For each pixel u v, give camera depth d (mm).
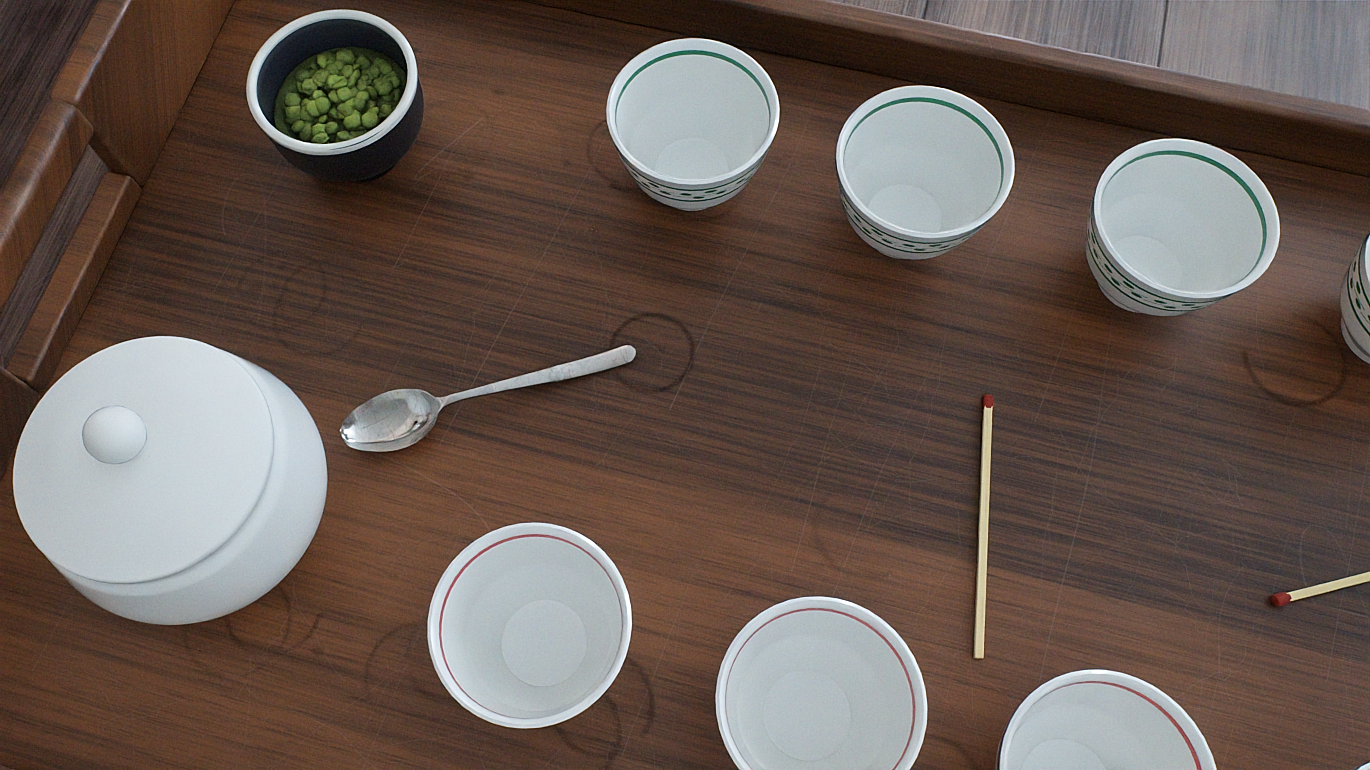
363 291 438
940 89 411
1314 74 924
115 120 427
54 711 385
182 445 338
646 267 439
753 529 402
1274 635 386
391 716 382
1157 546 397
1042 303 431
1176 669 382
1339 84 920
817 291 434
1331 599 389
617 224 446
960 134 421
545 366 426
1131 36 941
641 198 450
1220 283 408
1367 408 413
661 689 384
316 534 405
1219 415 413
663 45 421
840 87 466
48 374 425
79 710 385
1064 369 421
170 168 460
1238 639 385
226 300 438
